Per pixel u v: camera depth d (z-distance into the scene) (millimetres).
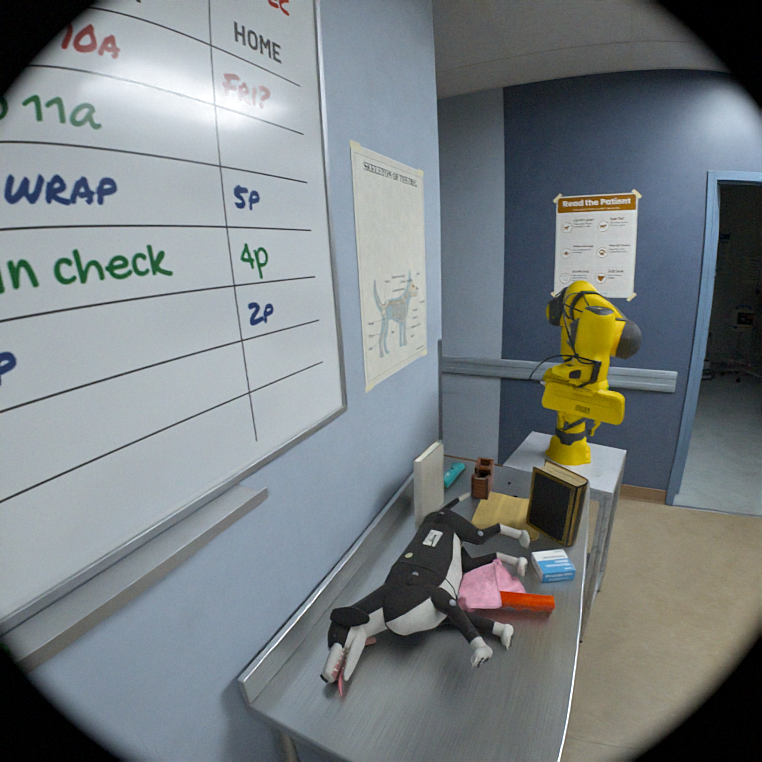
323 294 845
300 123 730
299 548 867
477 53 1890
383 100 1031
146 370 510
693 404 2414
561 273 2469
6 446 367
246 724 736
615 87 2045
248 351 669
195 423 586
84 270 427
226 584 680
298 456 839
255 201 653
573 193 2315
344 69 861
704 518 2317
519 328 2682
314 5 717
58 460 417
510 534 1045
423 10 1214
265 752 792
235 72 580
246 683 676
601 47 1753
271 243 696
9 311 362
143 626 534
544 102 2242
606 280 2359
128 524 498
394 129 1101
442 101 2507
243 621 722
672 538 2190
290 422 783
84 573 439
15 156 343
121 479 487
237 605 706
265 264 687
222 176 587
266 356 709
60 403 416
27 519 386
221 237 599
